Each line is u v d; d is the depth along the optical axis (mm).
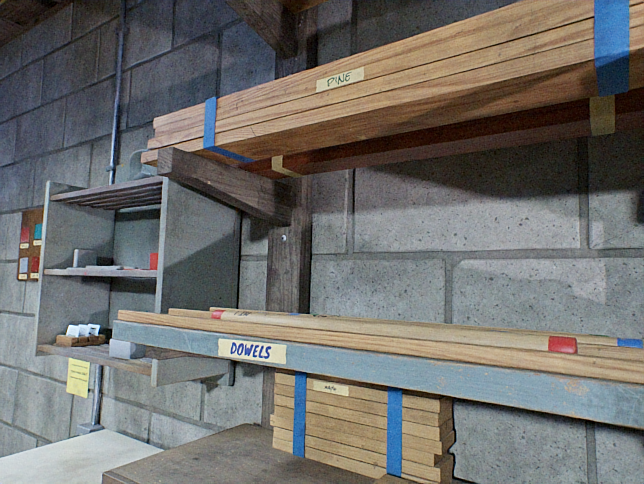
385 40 879
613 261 634
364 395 703
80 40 1599
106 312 1289
